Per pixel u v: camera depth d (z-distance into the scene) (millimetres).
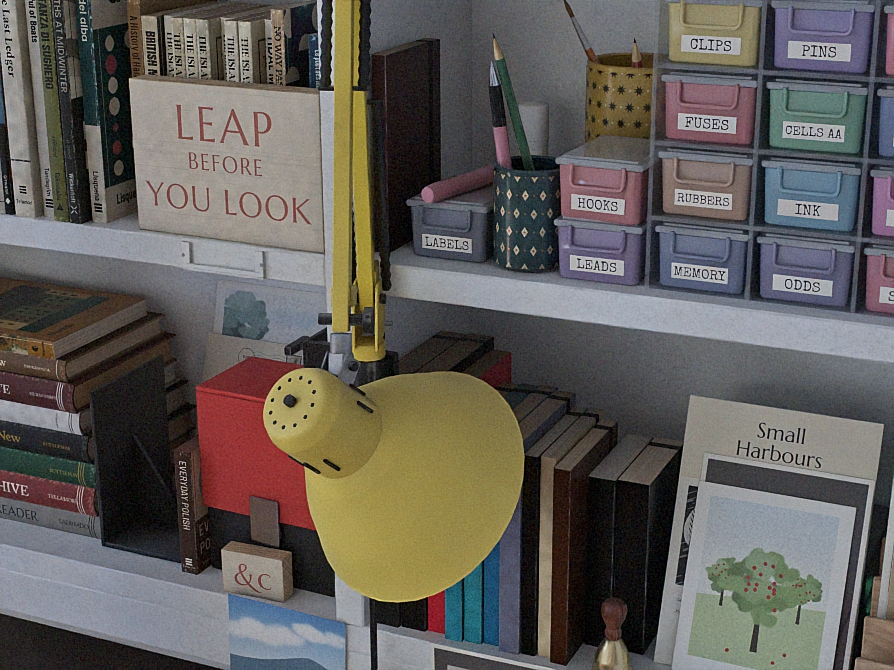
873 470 1163
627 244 1102
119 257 1272
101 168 1271
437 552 1041
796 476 1185
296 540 1327
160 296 1543
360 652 1290
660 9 1249
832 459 1176
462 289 1149
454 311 1364
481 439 1052
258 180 1202
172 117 1220
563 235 1119
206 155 1216
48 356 1390
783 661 1178
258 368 1362
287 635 1311
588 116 1215
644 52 1246
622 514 1207
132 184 1310
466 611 1250
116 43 1265
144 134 1236
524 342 1389
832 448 1176
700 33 1036
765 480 1194
